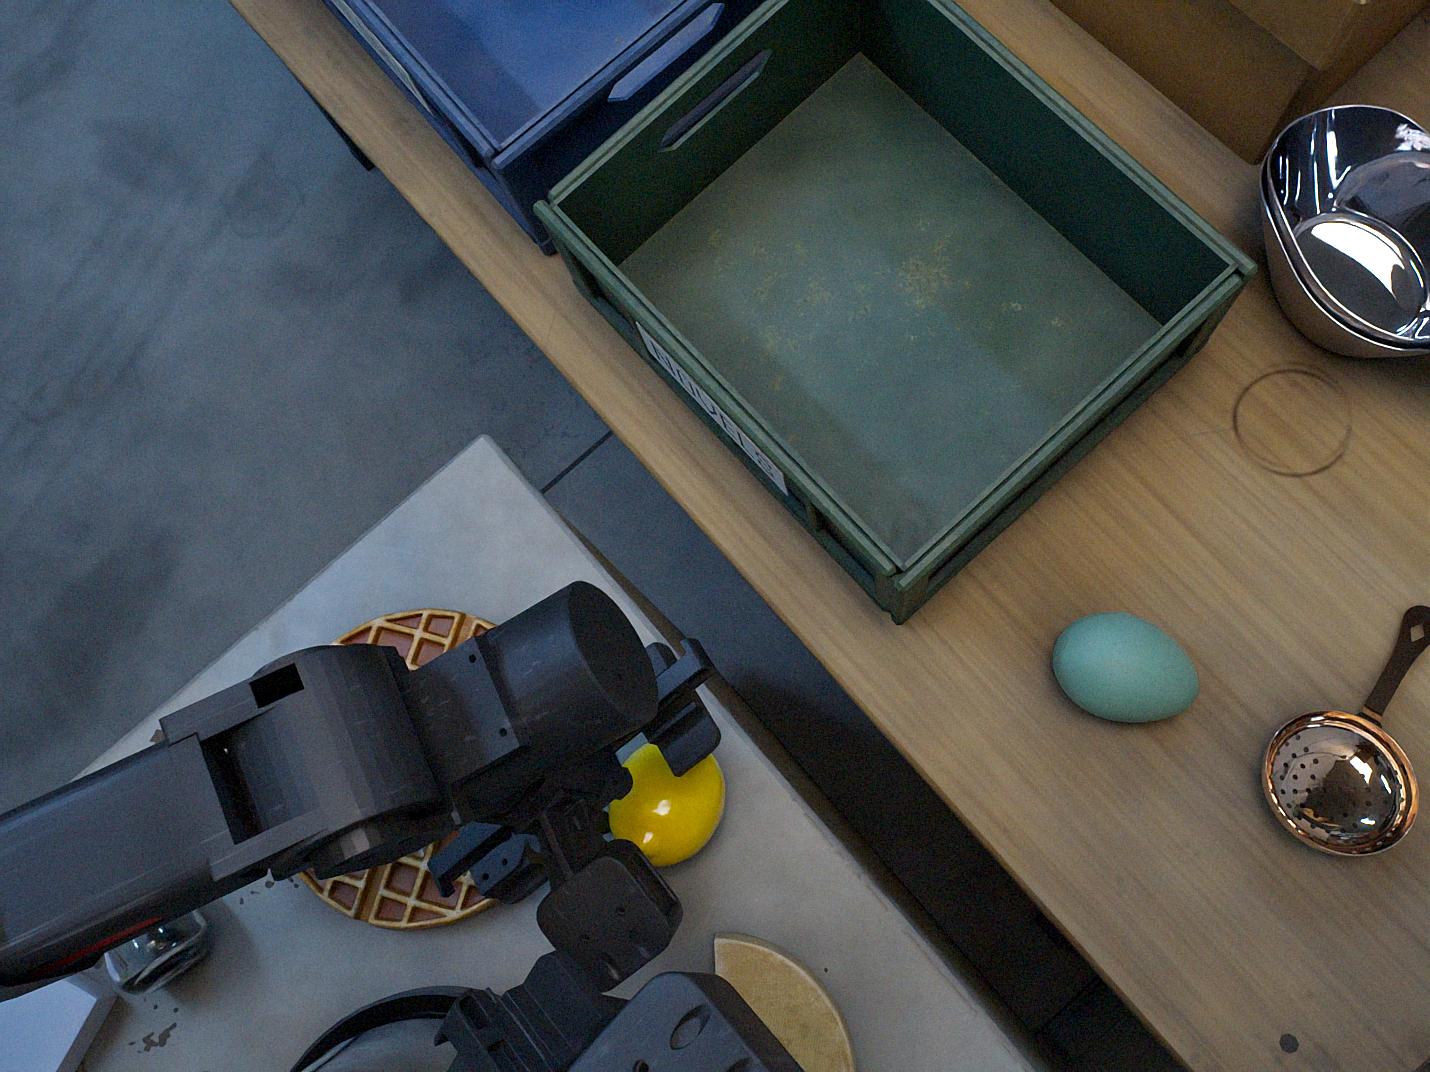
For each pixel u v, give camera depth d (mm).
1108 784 731
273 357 1801
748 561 782
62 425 1813
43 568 1768
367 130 877
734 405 678
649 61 852
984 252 796
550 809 555
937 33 736
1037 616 756
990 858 1549
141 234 1867
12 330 1855
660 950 530
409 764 443
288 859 428
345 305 1807
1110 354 773
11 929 422
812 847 702
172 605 1736
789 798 709
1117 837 724
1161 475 766
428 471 1739
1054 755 737
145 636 1731
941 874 1551
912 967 683
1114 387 658
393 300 1801
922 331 790
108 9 1957
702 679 596
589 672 470
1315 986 697
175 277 1846
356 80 887
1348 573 742
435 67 868
